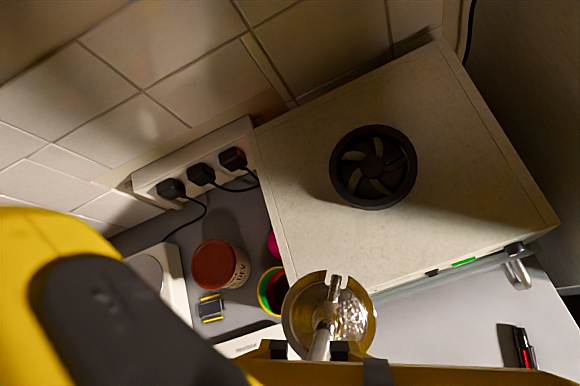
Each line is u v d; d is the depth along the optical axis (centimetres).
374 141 41.8
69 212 65.7
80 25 35.2
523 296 50.0
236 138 54.3
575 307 115.6
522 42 39.9
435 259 36.0
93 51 37.5
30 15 33.2
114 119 47.3
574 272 51.4
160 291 65.2
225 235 69.7
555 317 48.1
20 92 39.5
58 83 39.8
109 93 43.1
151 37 37.9
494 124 37.6
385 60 52.1
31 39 35.2
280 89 51.4
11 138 45.2
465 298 52.4
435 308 53.4
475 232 35.4
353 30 45.1
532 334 48.5
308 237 41.5
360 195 39.9
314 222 41.7
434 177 38.3
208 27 38.8
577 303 115.7
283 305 33.9
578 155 38.6
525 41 39.3
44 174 53.4
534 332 48.5
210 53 42.1
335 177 40.6
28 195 57.1
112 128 48.7
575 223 45.2
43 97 41.0
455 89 40.1
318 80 51.9
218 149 55.2
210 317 66.1
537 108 42.5
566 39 33.1
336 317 31.7
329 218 41.2
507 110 50.3
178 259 70.7
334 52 47.7
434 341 52.3
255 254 66.3
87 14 34.4
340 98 45.0
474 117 38.5
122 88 43.0
